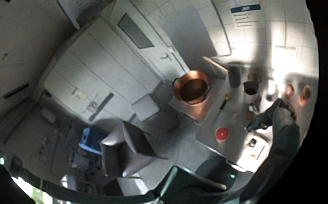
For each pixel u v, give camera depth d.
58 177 0.827
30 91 2.041
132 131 1.344
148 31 1.248
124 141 1.389
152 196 0.207
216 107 0.641
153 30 1.132
